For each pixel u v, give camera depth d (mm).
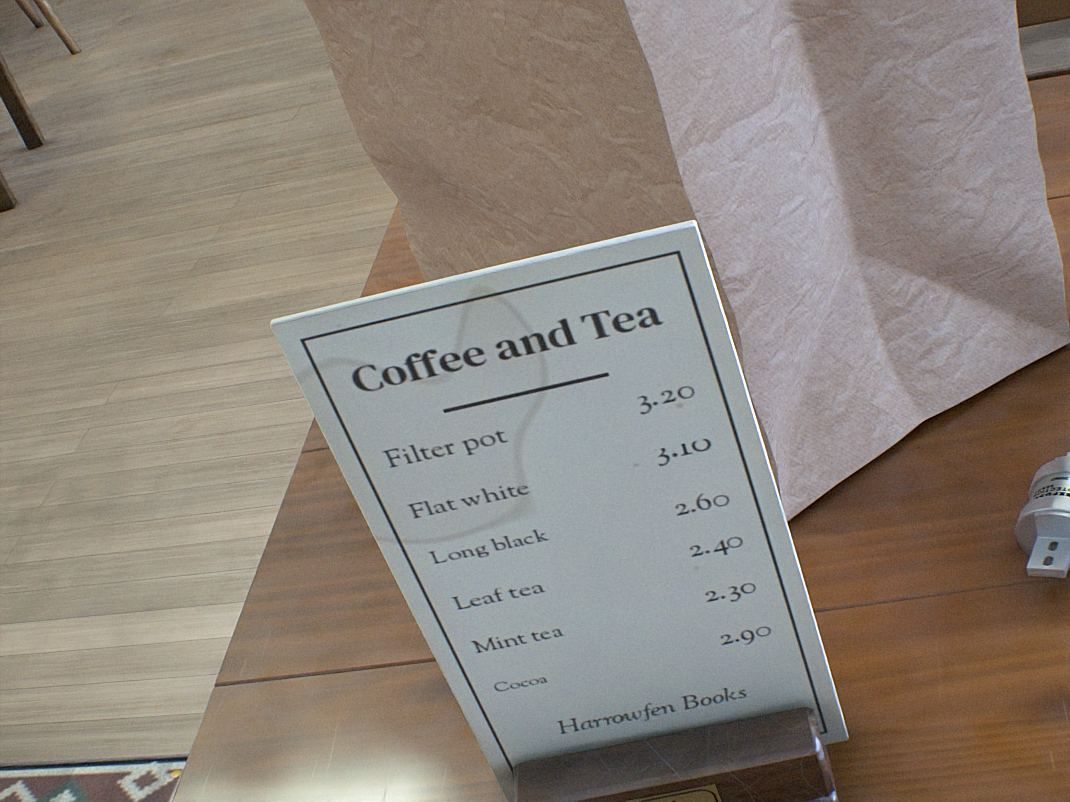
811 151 587
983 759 506
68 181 3312
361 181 2892
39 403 2508
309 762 587
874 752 521
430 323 422
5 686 1916
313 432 779
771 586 476
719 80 539
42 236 3093
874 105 592
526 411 438
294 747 596
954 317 657
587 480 452
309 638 648
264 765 592
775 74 557
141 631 1939
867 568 597
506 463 448
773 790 495
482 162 652
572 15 527
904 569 591
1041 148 828
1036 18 1299
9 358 2675
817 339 627
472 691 499
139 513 2162
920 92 593
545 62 553
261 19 3905
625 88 533
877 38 574
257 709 620
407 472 449
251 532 2055
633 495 455
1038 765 498
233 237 2836
